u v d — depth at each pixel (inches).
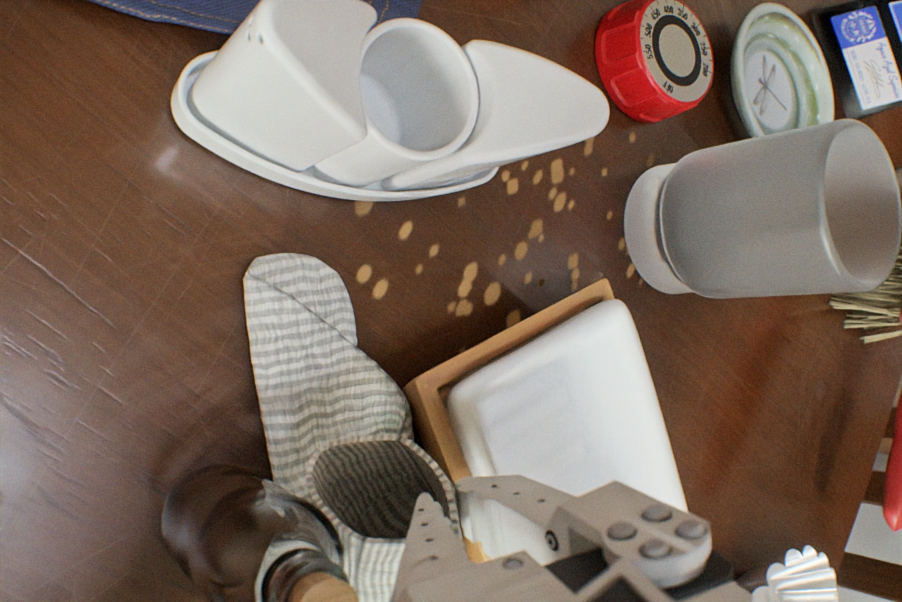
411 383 10.28
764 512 16.54
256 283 9.81
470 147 9.26
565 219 13.42
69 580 8.83
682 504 12.16
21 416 8.61
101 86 9.20
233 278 10.16
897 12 16.36
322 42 7.64
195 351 9.86
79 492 8.97
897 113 20.78
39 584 8.62
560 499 7.58
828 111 16.93
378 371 10.74
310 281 10.58
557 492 7.77
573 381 12.21
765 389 16.58
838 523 18.37
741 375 16.10
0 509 8.42
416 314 11.72
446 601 5.66
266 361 9.94
